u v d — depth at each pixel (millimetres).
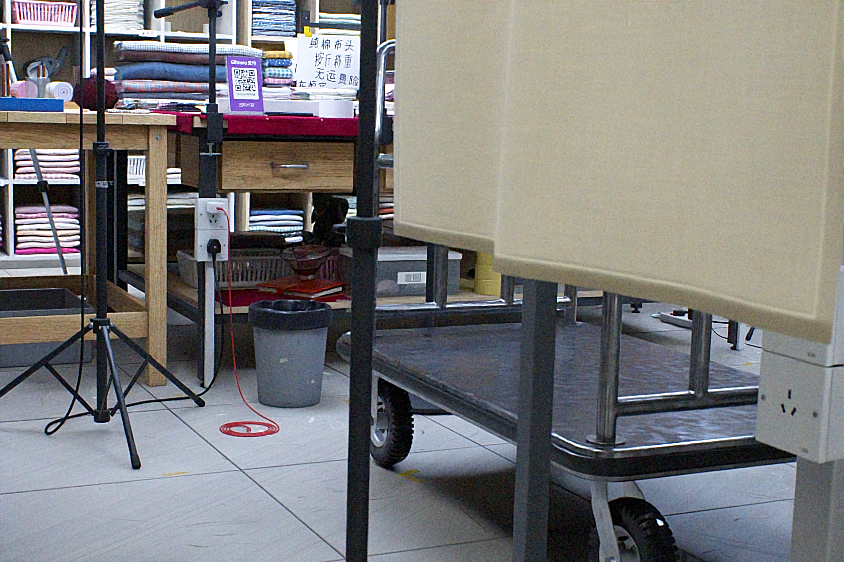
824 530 1190
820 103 778
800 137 792
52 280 4332
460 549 2418
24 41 6197
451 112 1219
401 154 1318
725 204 863
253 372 3914
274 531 2488
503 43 1149
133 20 6085
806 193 792
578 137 982
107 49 6368
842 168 770
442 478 2870
